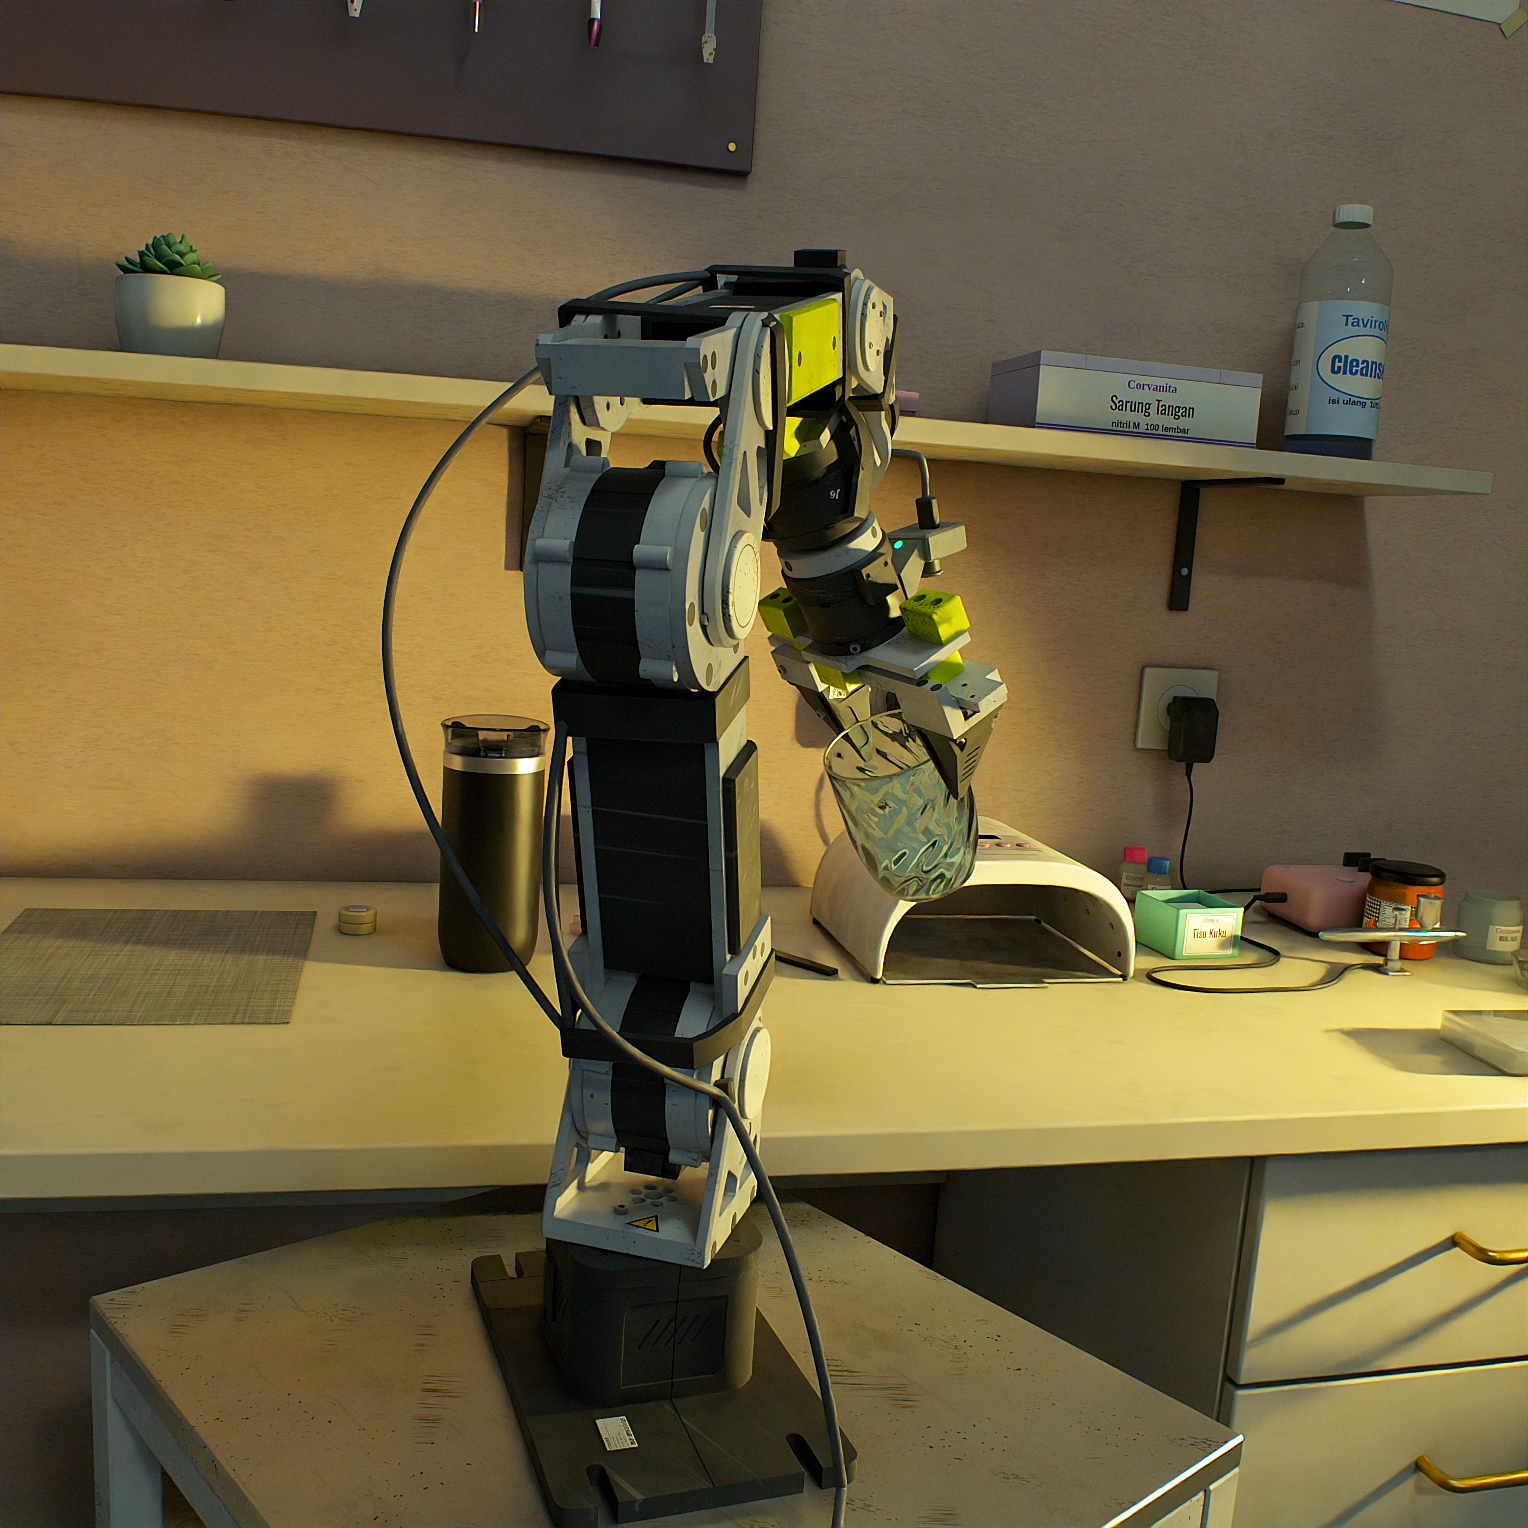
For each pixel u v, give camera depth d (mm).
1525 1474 1006
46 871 1299
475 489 1332
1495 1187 999
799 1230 832
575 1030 622
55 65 1187
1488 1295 1013
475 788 1080
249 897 1278
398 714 638
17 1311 1353
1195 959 1280
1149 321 1452
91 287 1233
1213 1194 1010
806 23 1332
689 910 626
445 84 1258
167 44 1204
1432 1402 1017
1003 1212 1362
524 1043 965
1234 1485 658
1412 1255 992
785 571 818
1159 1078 976
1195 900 1348
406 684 1345
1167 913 1281
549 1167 818
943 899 1354
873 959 1148
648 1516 575
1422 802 1611
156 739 1303
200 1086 854
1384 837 1607
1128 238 1433
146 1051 903
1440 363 1532
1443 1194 989
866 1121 872
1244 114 1440
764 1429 624
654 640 540
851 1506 591
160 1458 646
